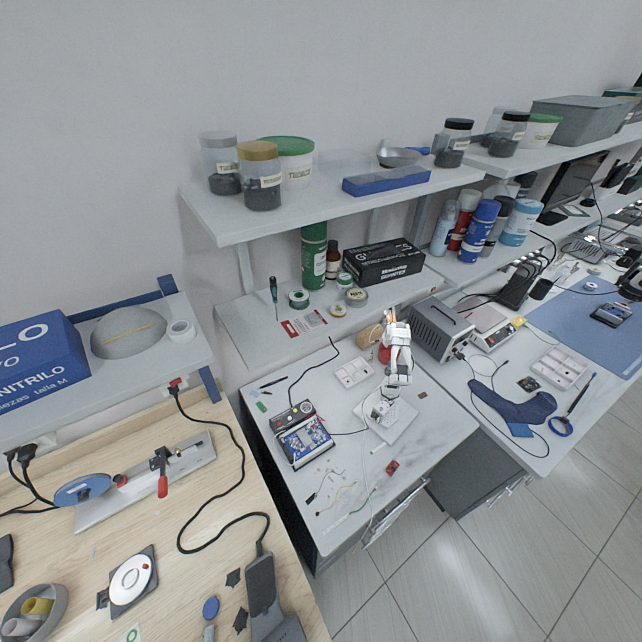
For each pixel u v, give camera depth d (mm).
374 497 781
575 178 1128
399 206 949
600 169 1715
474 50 759
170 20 439
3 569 613
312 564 1018
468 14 694
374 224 887
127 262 596
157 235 597
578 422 1016
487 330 1236
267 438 890
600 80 1163
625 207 1510
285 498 1023
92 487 657
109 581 609
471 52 757
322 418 933
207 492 735
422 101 760
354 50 598
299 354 1136
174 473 751
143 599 599
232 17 472
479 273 937
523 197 1061
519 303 1443
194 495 729
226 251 703
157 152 517
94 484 655
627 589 1315
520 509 1508
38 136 435
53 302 568
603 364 1209
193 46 466
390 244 824
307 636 568
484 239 914
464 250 954
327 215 480
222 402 920
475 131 938
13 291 526
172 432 844
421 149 727
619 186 1428
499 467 1024
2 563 621
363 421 931
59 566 635
